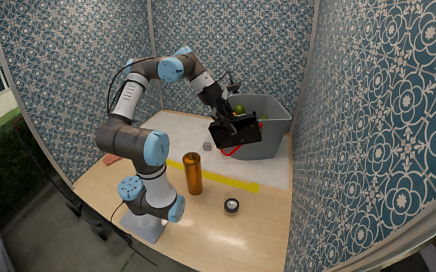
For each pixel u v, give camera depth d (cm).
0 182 92.0
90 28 60.5
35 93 45.3
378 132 18.8
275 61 84.7
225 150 89.6
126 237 110.1
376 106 19.9
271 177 75.7
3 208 93.2
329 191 32.5
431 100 8.3
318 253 26.4
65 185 144.2
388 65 16.3
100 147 33.2
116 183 72.8
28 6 29.9
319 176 41.5
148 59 38.4
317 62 62.1
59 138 60.2
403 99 13.2
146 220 53.0
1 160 94.4
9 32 27.5
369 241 13.9
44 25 39.5
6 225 94.9
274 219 57.8
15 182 109.7
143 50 100.1
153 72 39.0
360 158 23.0
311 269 25.8
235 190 70.7
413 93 11.2
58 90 55.4
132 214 51.8
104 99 81.9
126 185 47.0
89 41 62.8
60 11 43.2
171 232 54.6
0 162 93.5
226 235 53.8
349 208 22.1
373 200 16.4
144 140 29.9
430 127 8.5
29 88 42.2
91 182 72.0
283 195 66.8
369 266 11.1
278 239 50.8
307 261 29.3
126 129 32.2
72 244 105.4
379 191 15.6
